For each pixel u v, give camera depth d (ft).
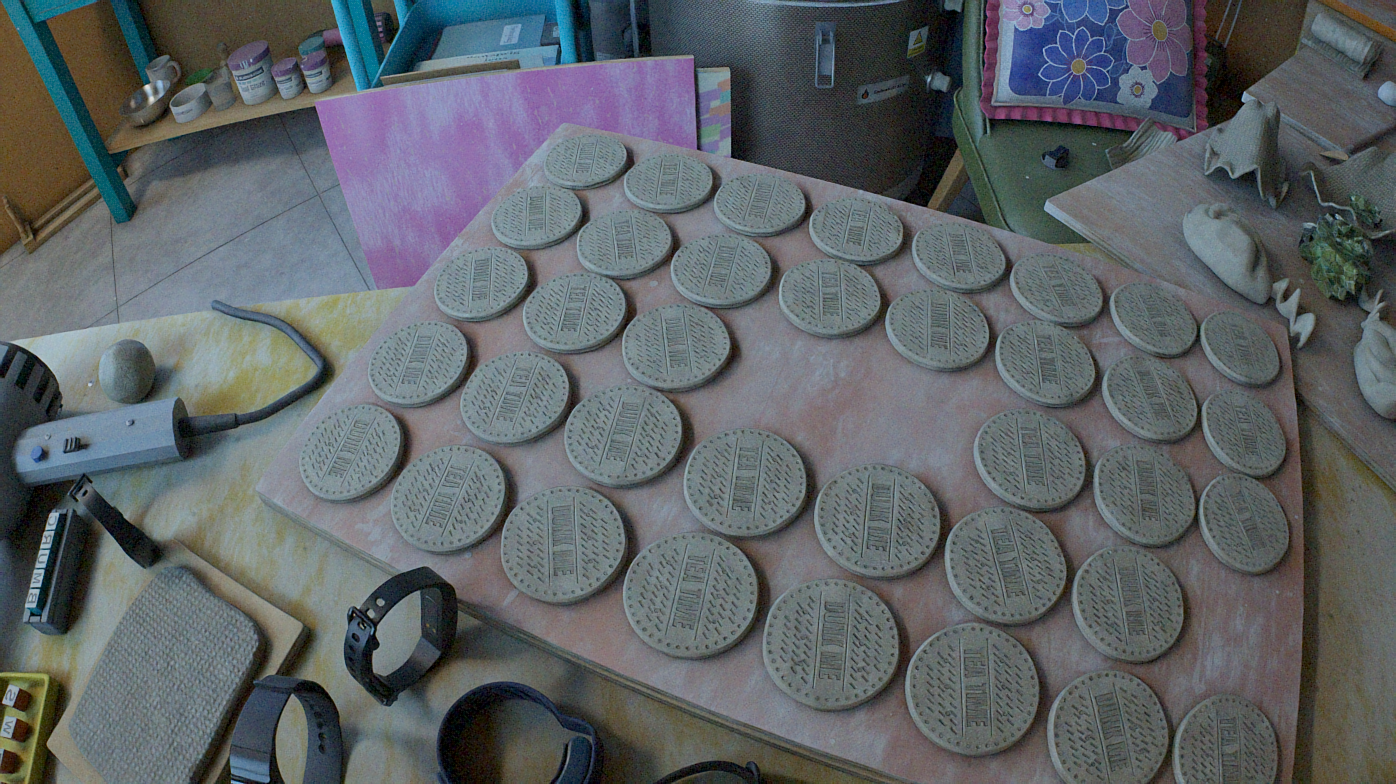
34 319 5.192
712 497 1.261
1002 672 1.062
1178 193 1.853
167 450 1.334
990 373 1.436
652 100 3.881
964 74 3.790
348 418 1.368
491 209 1.756
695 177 1.778
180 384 1.532
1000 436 1.325
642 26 5.674
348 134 3.821
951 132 4.958
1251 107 1.916
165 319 1.662
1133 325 1.482
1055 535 1.221
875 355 1.467
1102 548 1.201
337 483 1.281
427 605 1.128
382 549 1.224
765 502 1.255
